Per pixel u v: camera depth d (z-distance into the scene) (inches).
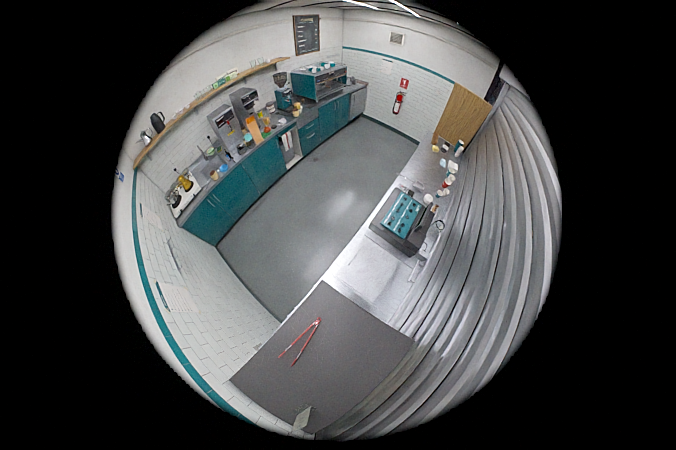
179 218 52.72
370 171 107.88
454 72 57.59
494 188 27.39
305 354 19.17
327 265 81.92
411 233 42.19
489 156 35.87
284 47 58.94
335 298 23.39
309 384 16.53
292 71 77.05
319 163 110.14
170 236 39.17
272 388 15.43
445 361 12.82
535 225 10.97
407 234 45.39
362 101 116.92
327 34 68.19
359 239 49.21
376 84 101.87
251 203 90.50
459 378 8.45
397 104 101.87
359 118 135.83
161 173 48.05
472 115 48.29
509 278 12.52
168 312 16.76
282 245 85.79
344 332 21.02
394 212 47.21
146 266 18.52
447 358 13.00
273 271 79.60
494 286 14.69
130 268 12.65
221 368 16.69
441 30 37.85
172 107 35.94
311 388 16.15
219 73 44.71
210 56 33.72
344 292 42.59
